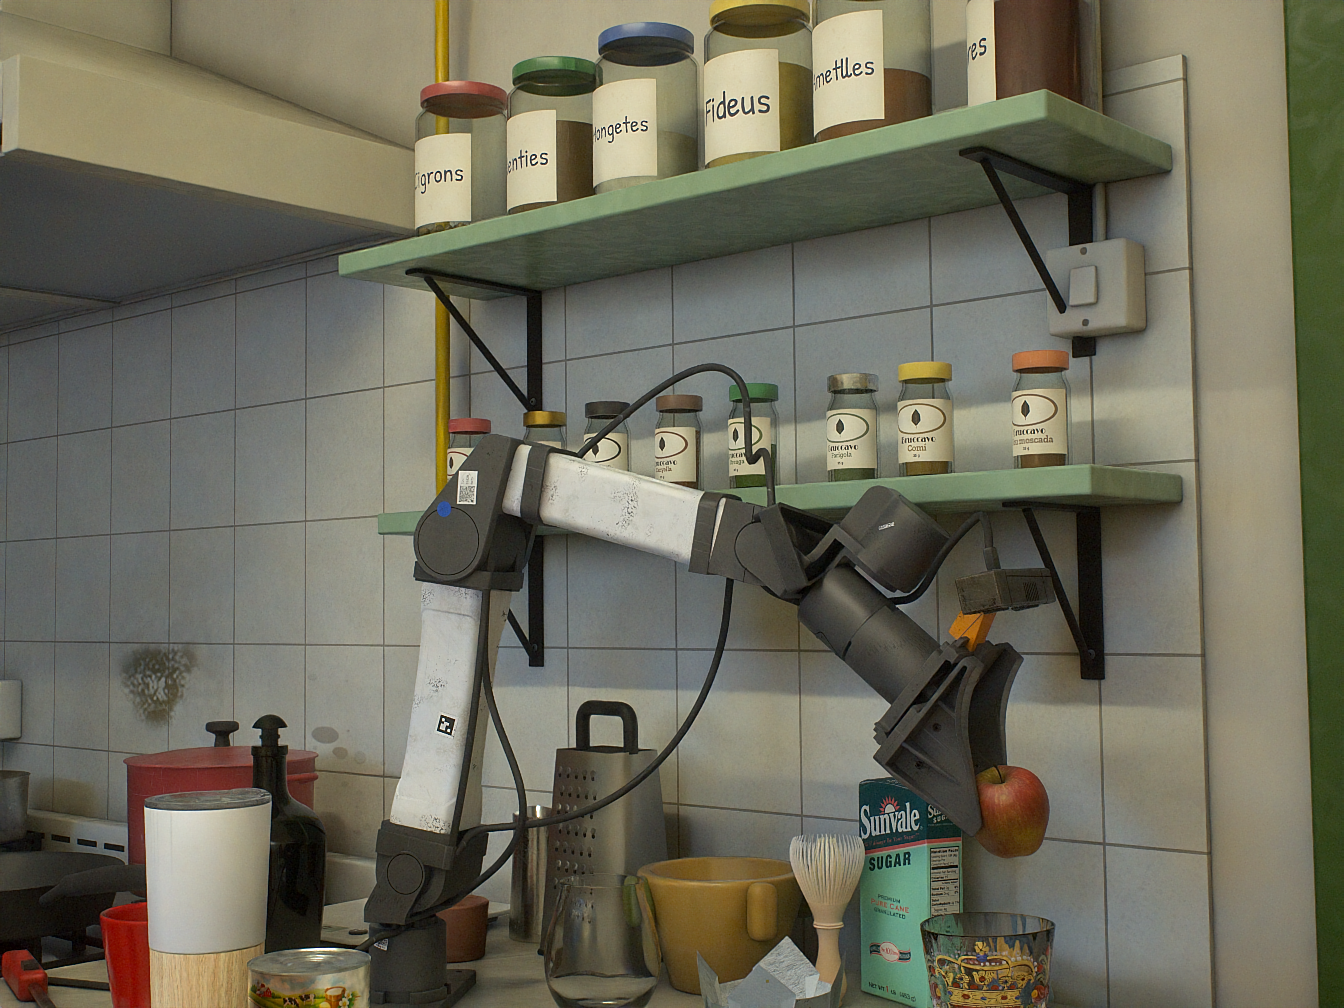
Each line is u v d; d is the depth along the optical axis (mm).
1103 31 1373
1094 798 1342
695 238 1541
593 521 1304
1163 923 1299
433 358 1903
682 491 1282
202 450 2205
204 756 1789
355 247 2000
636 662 1677
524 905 1622
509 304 1822
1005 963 1081
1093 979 1336
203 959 1164
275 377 2103
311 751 1904
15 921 1544
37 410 2499
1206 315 1305
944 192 1379
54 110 1581
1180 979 1289
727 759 1594
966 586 1145
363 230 1931
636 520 1292
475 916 1539
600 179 1530
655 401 1674
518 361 1809
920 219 1475
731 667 1596
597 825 1517
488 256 1610
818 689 1527
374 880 1873
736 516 1255
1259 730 1264
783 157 1324
